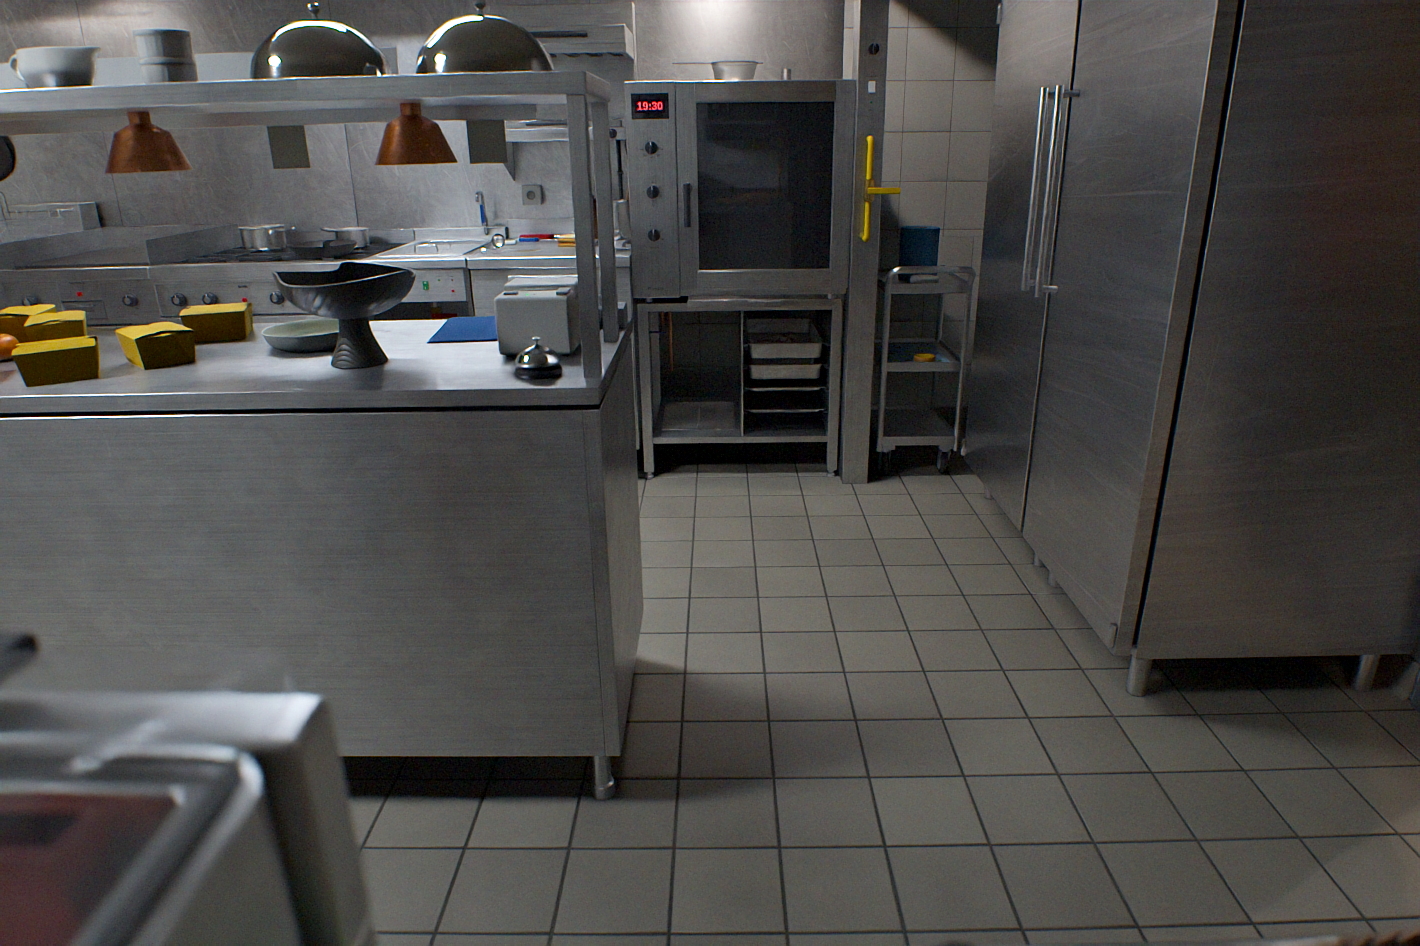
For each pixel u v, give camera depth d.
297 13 3.648
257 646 1.714
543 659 1.720
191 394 1.537
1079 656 2.376
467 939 1.549
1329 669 2.291
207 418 1.552
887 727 2.103
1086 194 2.243
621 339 1.896
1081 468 2.302
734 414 3.896
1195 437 1.921
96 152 3.841
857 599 2.690
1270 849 1.712
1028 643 2.442
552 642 1.706
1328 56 1.652
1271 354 1.856
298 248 3.350
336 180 3.883
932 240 3.438
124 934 0.214
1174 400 1.896
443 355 1.777
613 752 1.795
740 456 3.912
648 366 3.502
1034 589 2.732
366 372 1.655
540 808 1.860
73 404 1.544
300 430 1.559
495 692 1.747
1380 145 1.707
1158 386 1.887
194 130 3.810
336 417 1.550
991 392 3.069
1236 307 1.822
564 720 1.769
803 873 1.685
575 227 1.499
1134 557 2.026
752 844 1.757
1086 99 2.229
